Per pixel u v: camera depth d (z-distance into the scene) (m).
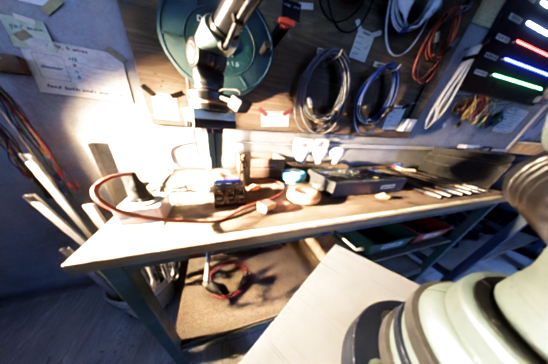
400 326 0.141
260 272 0.800
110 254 0.236
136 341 0.642
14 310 0.716
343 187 0.473
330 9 0.493
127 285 0.293
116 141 0.563
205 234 0.291
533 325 0.080
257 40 0.417
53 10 0.388
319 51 0.581
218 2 0.362
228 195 0.389
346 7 0.536
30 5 0.377
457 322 0.103
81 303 0.759
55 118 0.489
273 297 0.687
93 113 0.508
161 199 0.325
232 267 0.817
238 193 0.395
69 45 0.422
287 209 0.397
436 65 0.747
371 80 0.641
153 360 0.595
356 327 0.182
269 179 0.594
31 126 0.449
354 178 0.510
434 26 0.609
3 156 0.501
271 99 0.620
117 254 0.237
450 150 0.835
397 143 0.968
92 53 0.441
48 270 0.751
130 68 0.479
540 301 0.081
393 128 0.872
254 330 0.700
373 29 0.593
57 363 0.573
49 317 0.700
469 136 1.138
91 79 0.466
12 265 0.690
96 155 0.350
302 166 0.701
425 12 0.574
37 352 0.596
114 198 0.414
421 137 1.001
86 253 0.235
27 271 0.723
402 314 0.150
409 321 0.127
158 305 0.387
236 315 0.614
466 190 0.582
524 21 0.761
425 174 0.843
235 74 0.442
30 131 0.488
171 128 0.590
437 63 0.695
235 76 0.444
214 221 0.320
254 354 0.182
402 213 0.415
